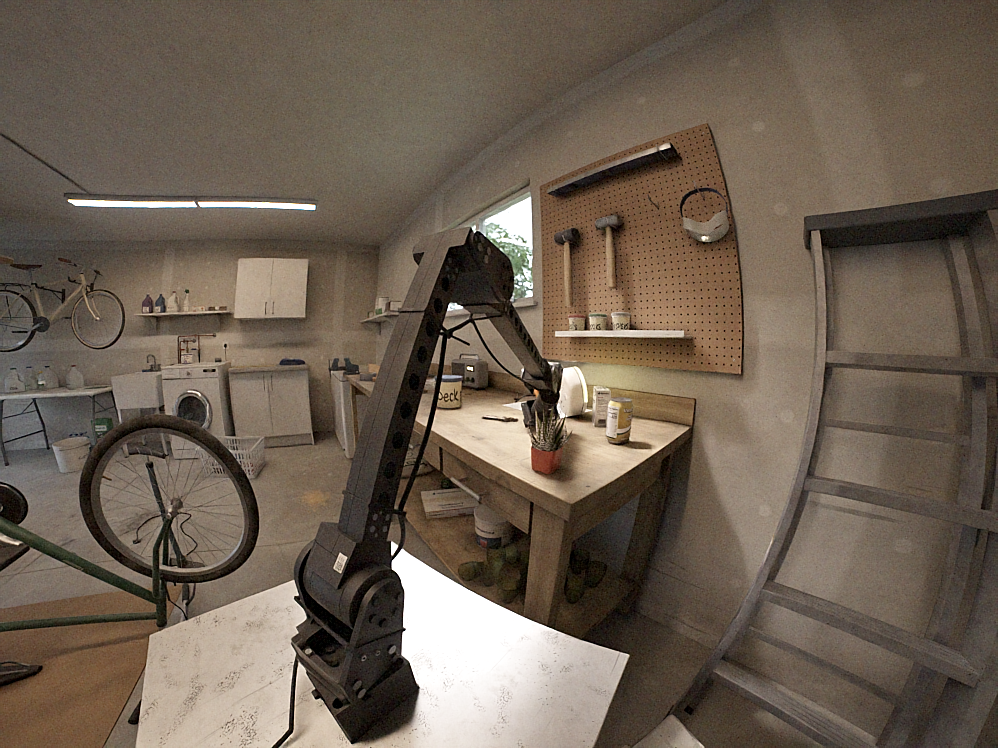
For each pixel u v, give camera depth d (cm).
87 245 138.1
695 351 80.2
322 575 17.3
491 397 139.3
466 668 21.8
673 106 71.2
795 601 31.2
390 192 228.8
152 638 13.3
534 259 141.3
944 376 22.9
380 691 14.8
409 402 25.8
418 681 19.4
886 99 22.5
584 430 84.8
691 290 79.8
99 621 31.5
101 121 53.7
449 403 113.3
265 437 264.3
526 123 136.9
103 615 33.2
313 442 293.6
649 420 92.0
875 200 30.7
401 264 299.5
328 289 343.6
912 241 25.6
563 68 93.1
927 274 24.5
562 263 124.2
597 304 111.1
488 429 87.4
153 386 174.4
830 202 39.9
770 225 56.0
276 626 21.9
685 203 76.5
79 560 32.0
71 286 132.0
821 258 39.4
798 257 50.8
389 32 69.3
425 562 133.9
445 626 28.4
